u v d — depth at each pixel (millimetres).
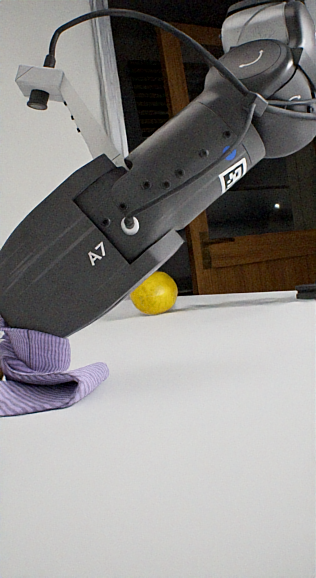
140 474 215
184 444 246
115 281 379
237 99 384
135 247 383
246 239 2534
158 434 267
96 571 142
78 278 379
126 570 141
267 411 278
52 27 1514
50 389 388
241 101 383
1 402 351
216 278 2457
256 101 367
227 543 149
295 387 318
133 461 232
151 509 180
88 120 429
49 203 380
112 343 649
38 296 381
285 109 385
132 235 384
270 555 138
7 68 1455
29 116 1482
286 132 404
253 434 245
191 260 2405
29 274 380
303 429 240
